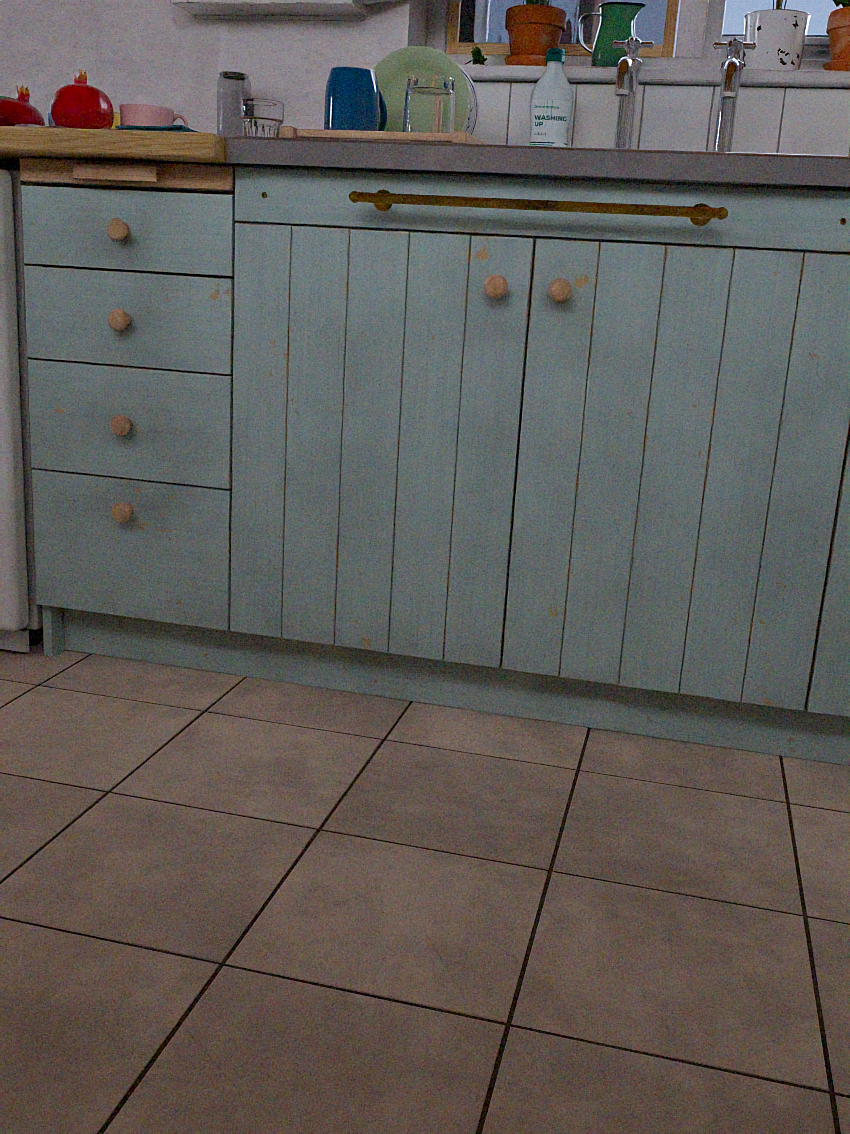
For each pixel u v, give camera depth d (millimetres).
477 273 1606
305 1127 931
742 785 1623
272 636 1830
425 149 1548
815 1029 1093
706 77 1963
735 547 1611
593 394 1608
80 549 1879
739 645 1644
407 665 1848
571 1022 1082
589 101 2045
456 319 1630
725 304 1534
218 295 1710
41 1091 953
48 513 1877
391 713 1810
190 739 1667
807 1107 988
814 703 1637
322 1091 972
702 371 1563
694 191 1509
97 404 1806
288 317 1693
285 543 1784
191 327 1734
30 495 1902
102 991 1086
